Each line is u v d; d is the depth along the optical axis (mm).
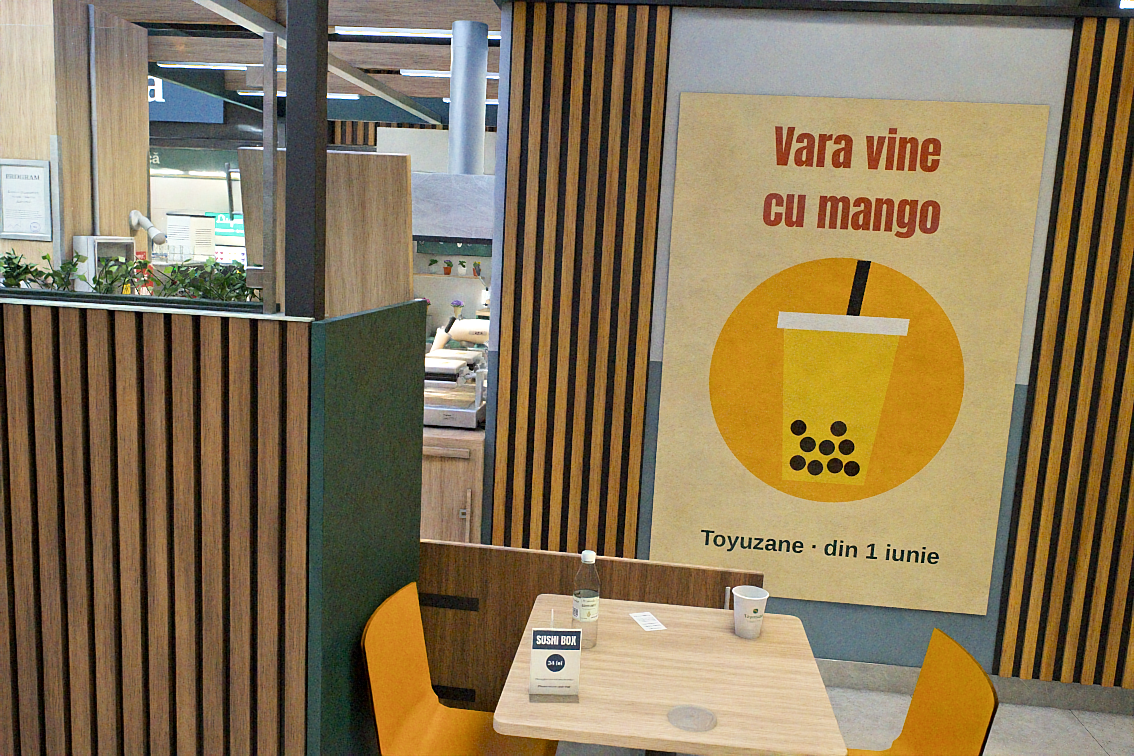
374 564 2208
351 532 2020
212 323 1803
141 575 1904
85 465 1884
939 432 3516
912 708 2321
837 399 3538
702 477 3636
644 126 3471
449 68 5341
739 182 3461
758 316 3524
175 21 4392
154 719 1941
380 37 9646
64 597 1939
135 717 1945
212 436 1837
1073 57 3284
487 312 10037
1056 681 3608
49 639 1940
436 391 4183
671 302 3551
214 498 1856
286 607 1873
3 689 1969
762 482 3614
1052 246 3382
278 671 1903
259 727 1919
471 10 4234
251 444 1839
